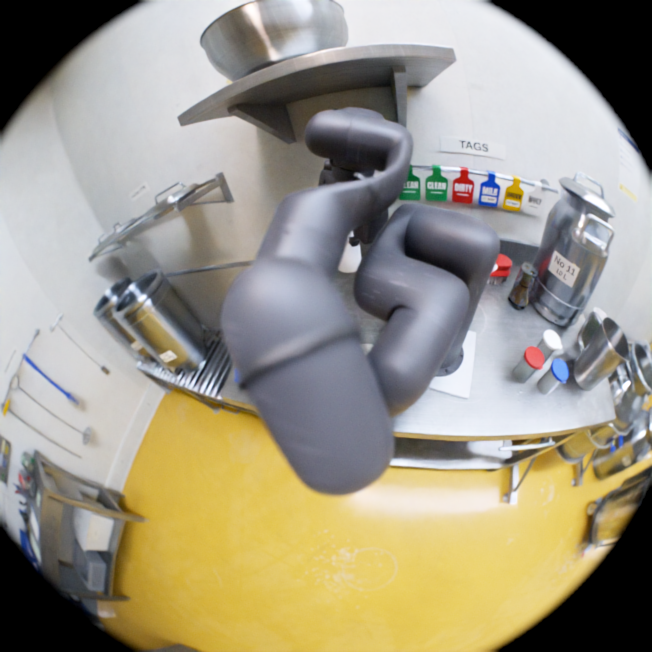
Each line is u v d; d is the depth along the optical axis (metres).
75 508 0.580
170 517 1.001
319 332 0.127
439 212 0.262
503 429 0.322
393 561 0.689
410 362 0.221
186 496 1.113
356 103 0.434
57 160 0.496
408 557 0.683
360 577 0.661
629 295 0.320
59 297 0.847
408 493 0.932
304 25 0.134
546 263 0.375
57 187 0.606
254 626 0.436
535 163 0.341
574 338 0.358
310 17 0.117
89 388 1.083
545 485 0.615
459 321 0.233
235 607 0.545
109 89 0.294
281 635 0.388
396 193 0.214
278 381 0.131
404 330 0.235
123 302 0.976
